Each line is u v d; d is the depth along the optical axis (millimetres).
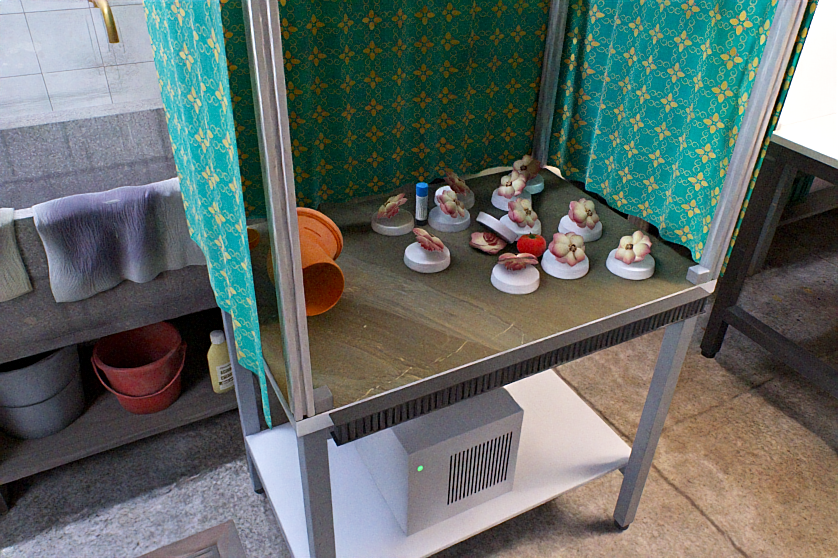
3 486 1797
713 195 1319
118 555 1691
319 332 1175
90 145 1829
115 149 1864
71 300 1464
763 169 1994
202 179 1068
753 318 2202
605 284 1321
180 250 1546
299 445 1077
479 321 1213
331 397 1010
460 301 1262
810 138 1899
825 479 1947
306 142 1445
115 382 1824
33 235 1375
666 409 1551
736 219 1273
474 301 1263
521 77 1637
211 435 2024
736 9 1191
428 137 1600
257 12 681
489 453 1473
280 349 1135
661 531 1788
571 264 1328
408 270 1345
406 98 1536
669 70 1364
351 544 1470
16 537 1726
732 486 1917
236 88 1333
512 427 1464
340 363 1110
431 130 1594
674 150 1416
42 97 1802
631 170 1513
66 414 1834
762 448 2038
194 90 969
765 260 2929
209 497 1840
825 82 1969
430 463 1390
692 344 2439
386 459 1479
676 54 1339
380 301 1256
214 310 2401
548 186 1673
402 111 1540
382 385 1069
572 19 1563
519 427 1477
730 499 1879
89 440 1820
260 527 1767
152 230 1480
